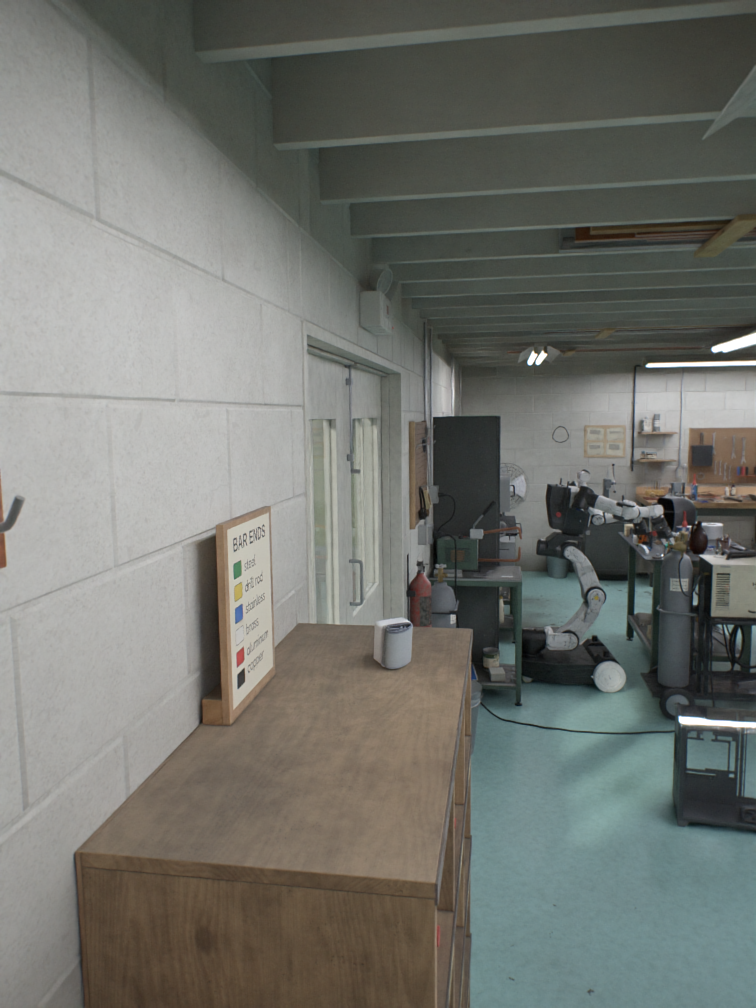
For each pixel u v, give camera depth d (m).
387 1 1.104
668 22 1.411
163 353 1.057
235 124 1.334
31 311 0.760
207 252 1.211
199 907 0.823
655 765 3.979
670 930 2.709
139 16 0.980
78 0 0.839
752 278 3.291
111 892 0.838
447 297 3.904
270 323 1.544
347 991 0.805
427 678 1.378
